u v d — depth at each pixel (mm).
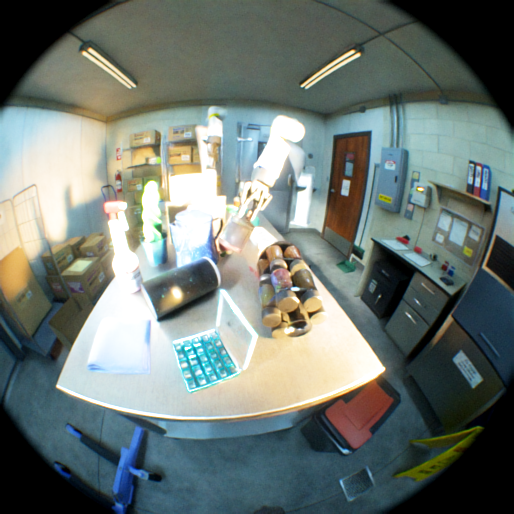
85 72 518
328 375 288
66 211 1532
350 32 408
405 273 1395
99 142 1974
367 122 1743
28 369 452
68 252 1319
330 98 1858
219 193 3129
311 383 276
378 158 1774
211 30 592
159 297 371
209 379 271
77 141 1408
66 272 1185
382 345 1214
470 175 530
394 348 1153
